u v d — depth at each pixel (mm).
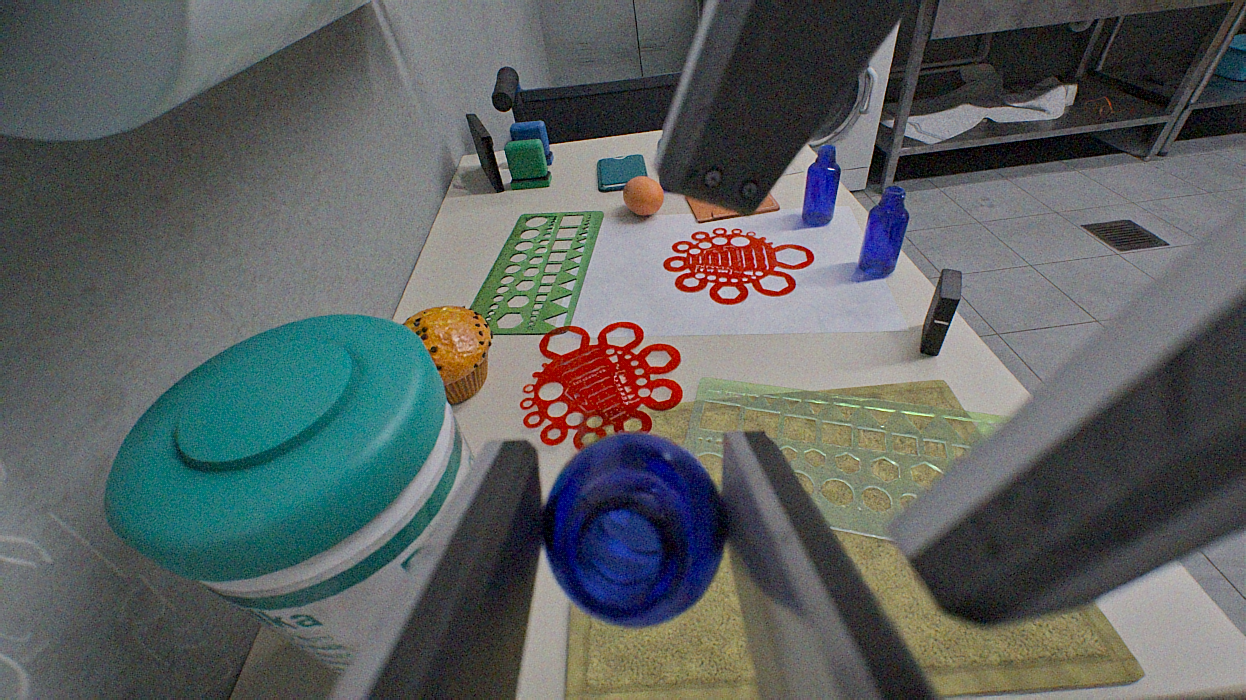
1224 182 2030
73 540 206
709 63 76
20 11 129
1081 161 2268
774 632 63
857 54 79
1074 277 1691
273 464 166
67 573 203
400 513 186
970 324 1575
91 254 228
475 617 54
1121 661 236
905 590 268
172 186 274
